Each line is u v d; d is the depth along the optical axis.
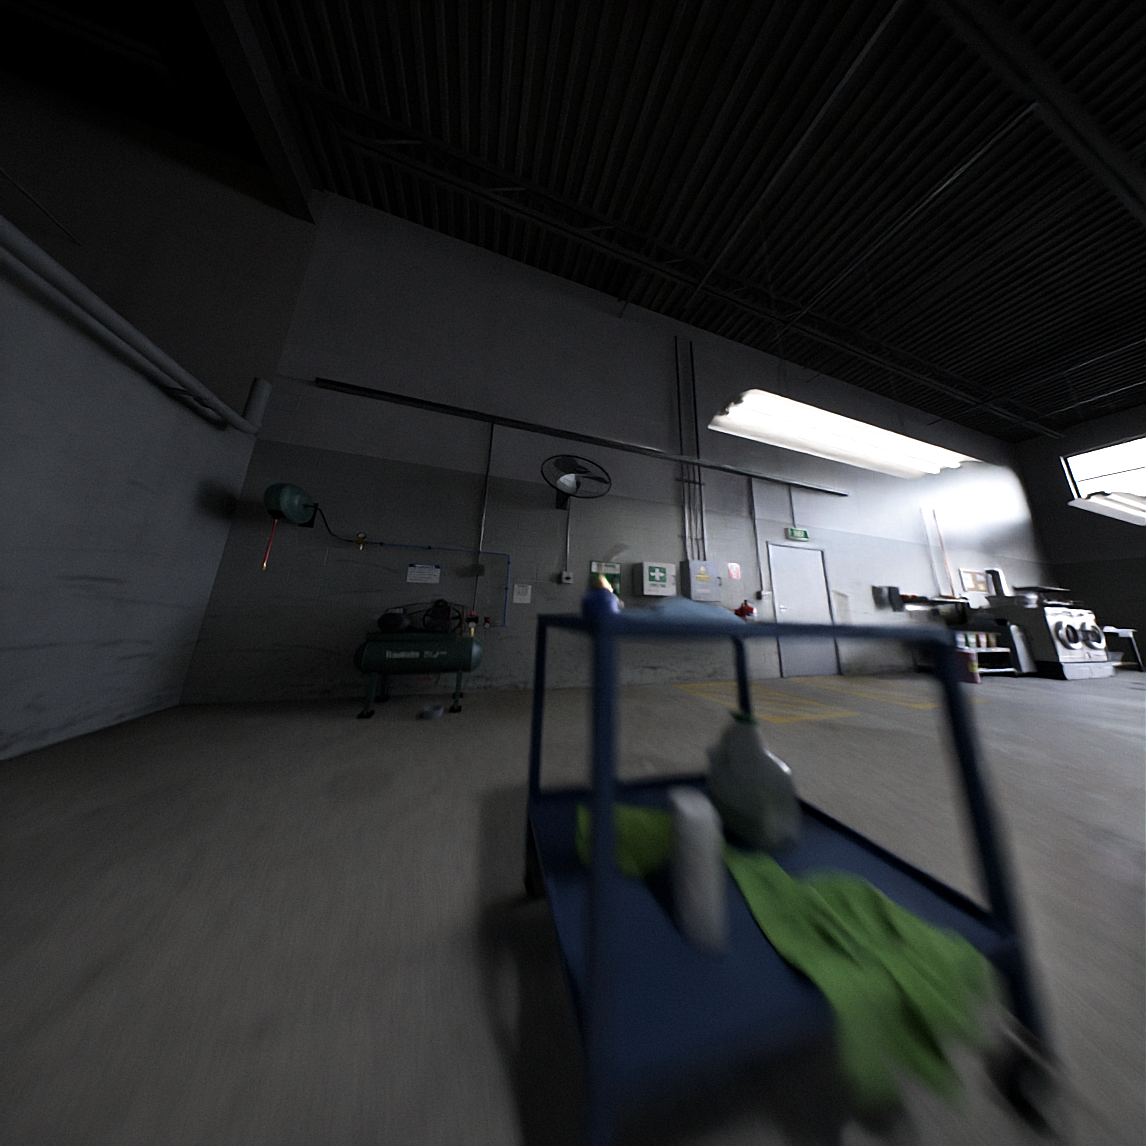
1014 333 3.632
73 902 0.563
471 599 2.258
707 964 0.349
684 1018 0.301
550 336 2.967
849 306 3.397
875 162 2.331
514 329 2.854
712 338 3.711
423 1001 0.435
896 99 2.040
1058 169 2.339
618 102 2.094
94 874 0.621
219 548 1.843
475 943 0.513
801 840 0.551
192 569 1.682
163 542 1.514
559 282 3.140
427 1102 0.346
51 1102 0.338
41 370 1.049
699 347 3.603
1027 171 2.337
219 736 1.289
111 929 0.518
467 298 2.766
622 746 1.308
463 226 2.772
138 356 1.327
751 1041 0.282
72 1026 0.399
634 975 0.336
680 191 2.517
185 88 2.089
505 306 2.876
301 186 2.379
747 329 3.701
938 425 5.037
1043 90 1.811
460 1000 0.437
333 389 2.244
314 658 1.905
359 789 0.941
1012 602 4.013
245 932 0.520
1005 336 3.690
